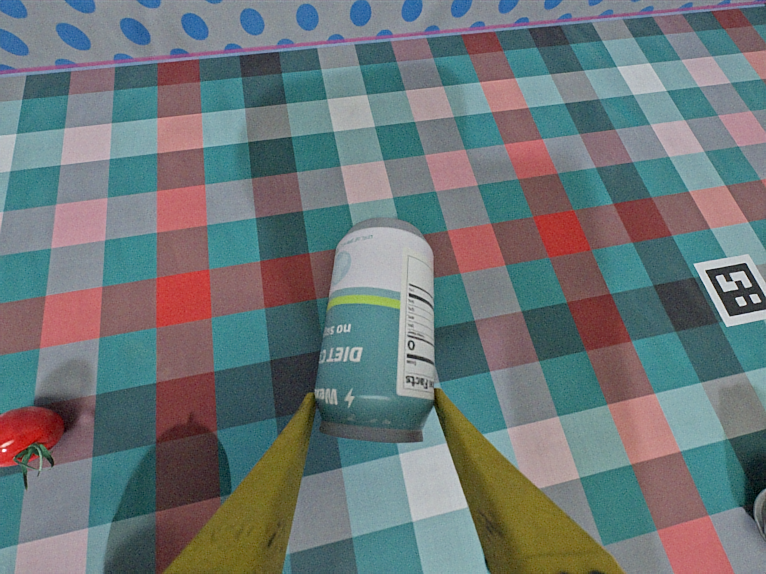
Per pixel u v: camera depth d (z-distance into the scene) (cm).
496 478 9.0
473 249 25.3
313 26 29.7
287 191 26.2
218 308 22.9
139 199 25.3
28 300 22.4
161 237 24.4
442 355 22.6
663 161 29.1
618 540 19.6
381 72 30.8
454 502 19.8
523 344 23.2
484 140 28.8
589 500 20.2
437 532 19.3
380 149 27.9
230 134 27.6
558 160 28.5
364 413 12.2
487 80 31.1
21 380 20.8
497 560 7.9
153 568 18.1
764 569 19.5
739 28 35.4
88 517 18.7
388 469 20.2
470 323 23.5
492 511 8.2
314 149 27.6
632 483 20.7
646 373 22.9
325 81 30.1
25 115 27.2
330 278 24.0
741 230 27.1
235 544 7.2
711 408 22.4
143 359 21.6
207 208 25.3
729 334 24.2
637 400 22.3
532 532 7.2
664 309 24.6
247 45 30.2
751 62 33.8
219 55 30.4
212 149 27.1
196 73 29.6
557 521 7.5
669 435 21.7
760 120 31.2
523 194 27.2
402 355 13.1
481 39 32.9
